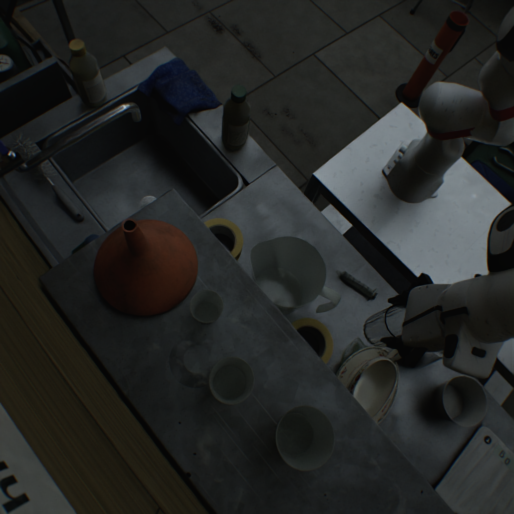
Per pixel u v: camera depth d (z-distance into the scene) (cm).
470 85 253.1
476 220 129.5
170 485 36.3
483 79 85.9
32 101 112.5
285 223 108.8
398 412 96.6
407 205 128.1
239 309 50.8
